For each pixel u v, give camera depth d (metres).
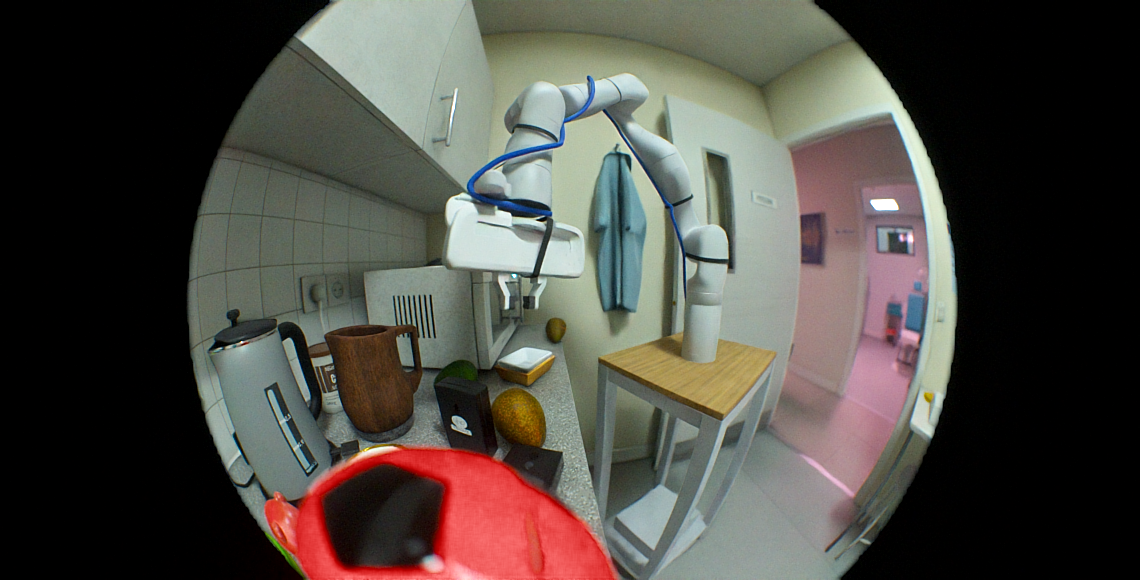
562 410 0.412
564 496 0.225
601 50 0.904
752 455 1.099
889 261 1.955
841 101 0.418
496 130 0.939
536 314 1.090
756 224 1.023
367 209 0.548
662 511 0.681
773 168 0.998
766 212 1.025
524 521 0.059
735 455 0.591
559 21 0.765
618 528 0.676
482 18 0.662
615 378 0.547
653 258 1.110
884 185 0.678
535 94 0.250
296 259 0.300
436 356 0.537
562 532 0.062
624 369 0.517
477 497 0.061
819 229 1.631
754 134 0.951
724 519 0.722
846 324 1.368
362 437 0.261
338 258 0.446
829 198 1.421
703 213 0.970
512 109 0.283
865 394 1.143
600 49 0.902
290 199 0.251
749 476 0.943
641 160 0.498
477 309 0.528
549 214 0.296
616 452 1.248
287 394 0.129
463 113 0.567
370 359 0.260
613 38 0.890
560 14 0.708
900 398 0.690
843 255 1.374
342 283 0.459
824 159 1.331
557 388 0.495
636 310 1.043
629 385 0.507
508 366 0.507
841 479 0.554
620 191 1.012
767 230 1.040
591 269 1.086
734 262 1.027
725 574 0.419
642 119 0.998
